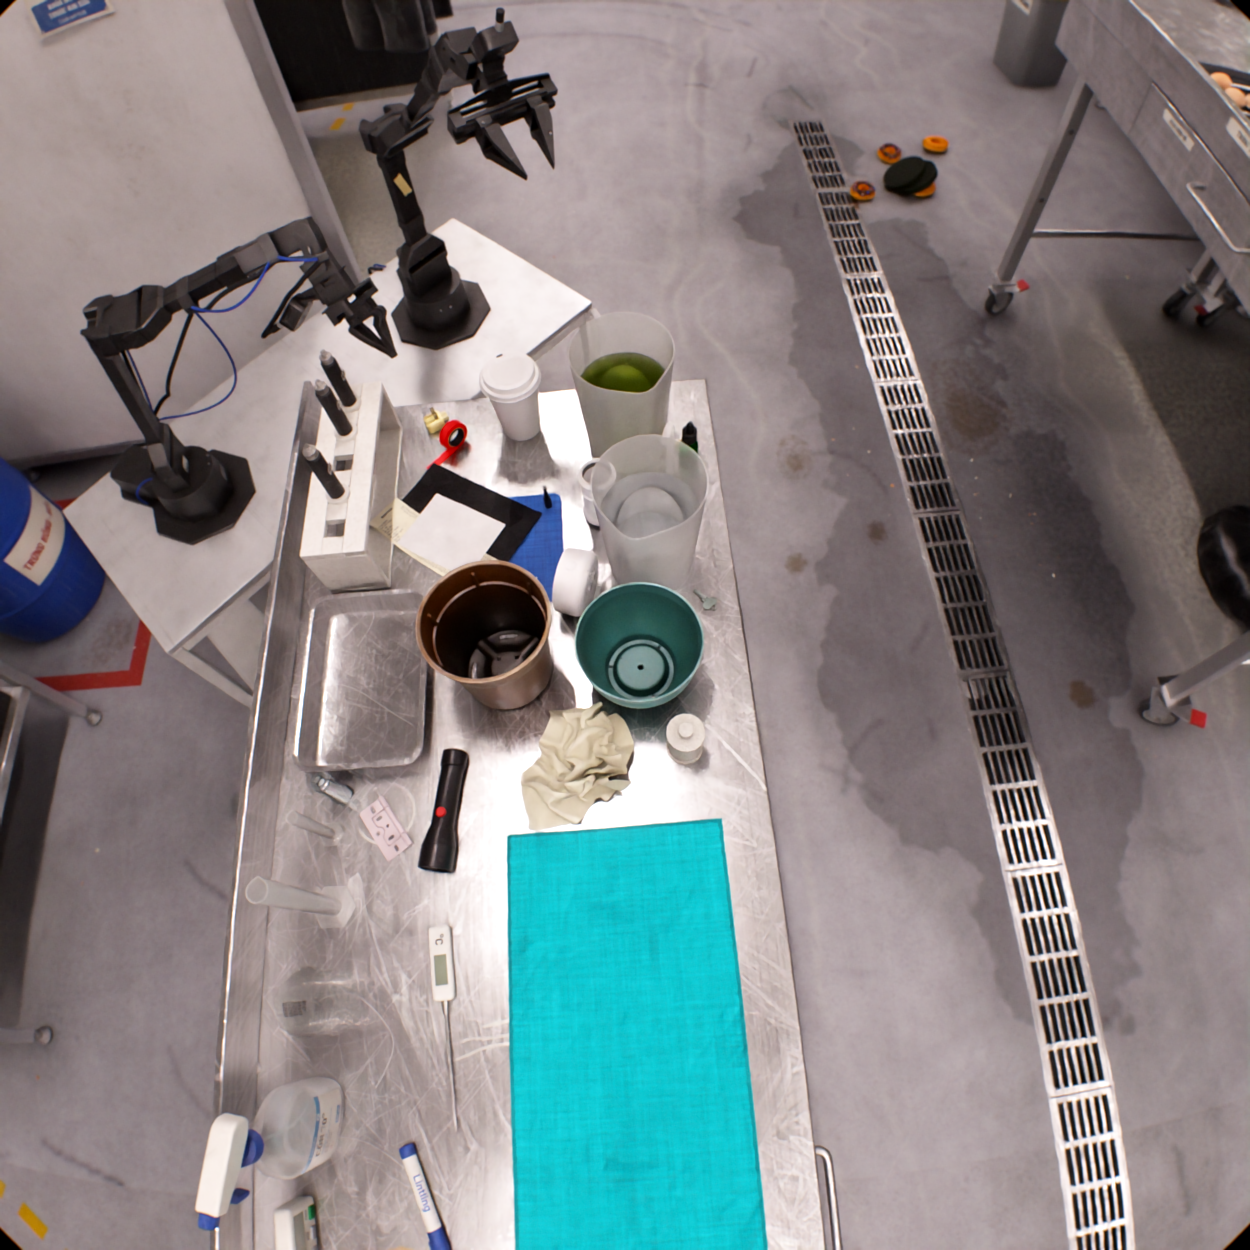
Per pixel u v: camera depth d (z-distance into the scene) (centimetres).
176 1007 163.9
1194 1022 151.0
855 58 317.7
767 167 282.2
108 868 178.6
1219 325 239.2
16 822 184.5
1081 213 265.9
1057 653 191.0
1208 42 137.6
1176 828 169.9
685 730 89.0
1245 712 180.9
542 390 237.5
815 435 224.6
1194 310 242.5
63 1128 151.7
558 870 90.0
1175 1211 133.7
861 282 263.1
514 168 92.2
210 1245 66.8
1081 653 190.6
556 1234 73.4
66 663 204.3
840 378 233.7
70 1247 138.9
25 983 166.5
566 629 103.8
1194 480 212.0
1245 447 216.5
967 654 200.7
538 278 160.4
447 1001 83.4
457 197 283.2
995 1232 136.9
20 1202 142.8
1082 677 187.8
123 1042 160.6
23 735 195.3
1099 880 166.3
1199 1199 134.0
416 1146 77.7
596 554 108.8
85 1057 159.0
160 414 208.9
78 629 208.9
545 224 272.8
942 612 197.8
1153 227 262.1
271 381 151.8
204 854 179.4
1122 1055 149.7
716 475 113.7
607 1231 73.3
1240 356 232.8
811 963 163.0
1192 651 189.0
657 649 100.9
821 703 188.6
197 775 188.3
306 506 111.6
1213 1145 138.9
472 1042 82.3
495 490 114.5
